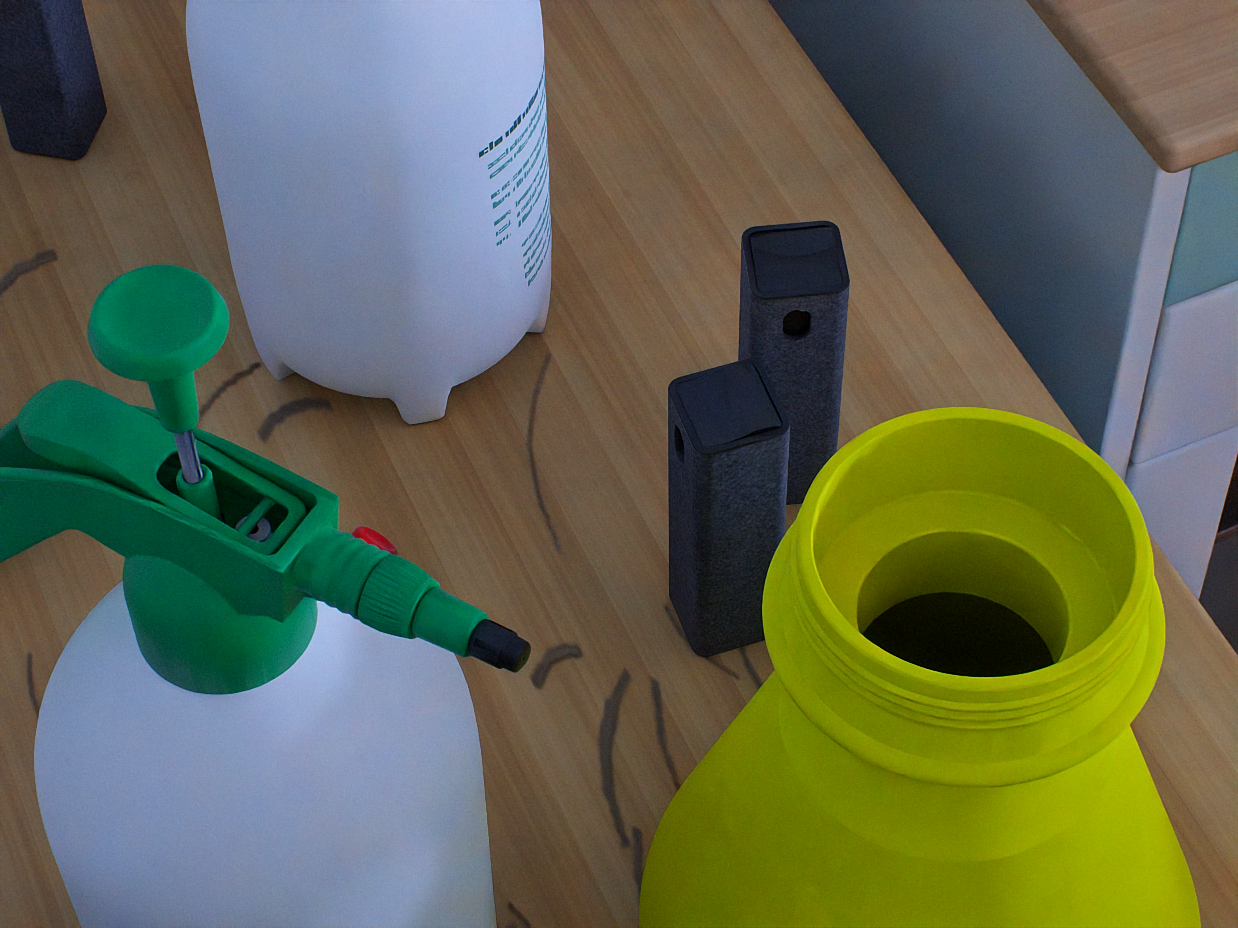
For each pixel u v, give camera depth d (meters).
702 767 0.707
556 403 0.850
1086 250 0.930
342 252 0.777
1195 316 0.934
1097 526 0.610
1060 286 0.960
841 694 0.586
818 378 0.776
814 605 0.579
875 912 0.629
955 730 0.576
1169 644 0.790
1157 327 0.936
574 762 0.769
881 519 0.625
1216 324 0.944
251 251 0.800
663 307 0.874
